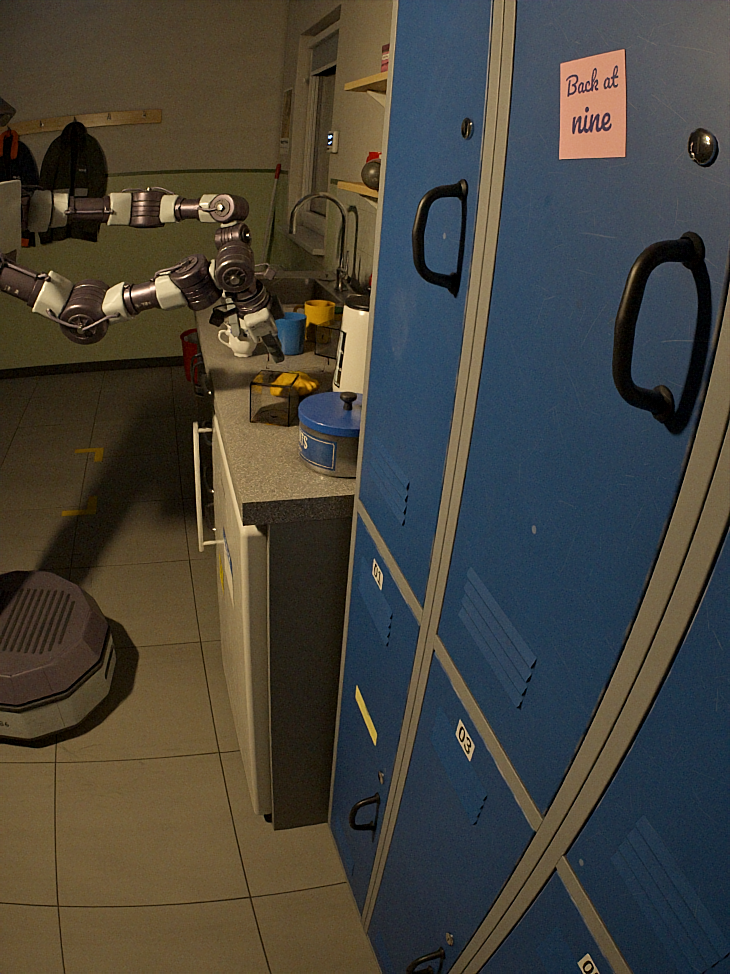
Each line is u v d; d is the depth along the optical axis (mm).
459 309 594
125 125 3432
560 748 460
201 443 2684
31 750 1498
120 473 2910
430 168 621
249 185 3842
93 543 2401
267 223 3860
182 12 3162
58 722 1507
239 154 3728
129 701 1723
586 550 429
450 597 658
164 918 1132
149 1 3061
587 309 406
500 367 530
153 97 3396
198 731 1660
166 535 2497
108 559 2320
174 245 3890
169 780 1496
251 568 1056
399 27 649
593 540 420
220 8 3214
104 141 3441
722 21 229
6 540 2350
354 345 1225
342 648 1106
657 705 352
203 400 2399
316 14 2705
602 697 413
